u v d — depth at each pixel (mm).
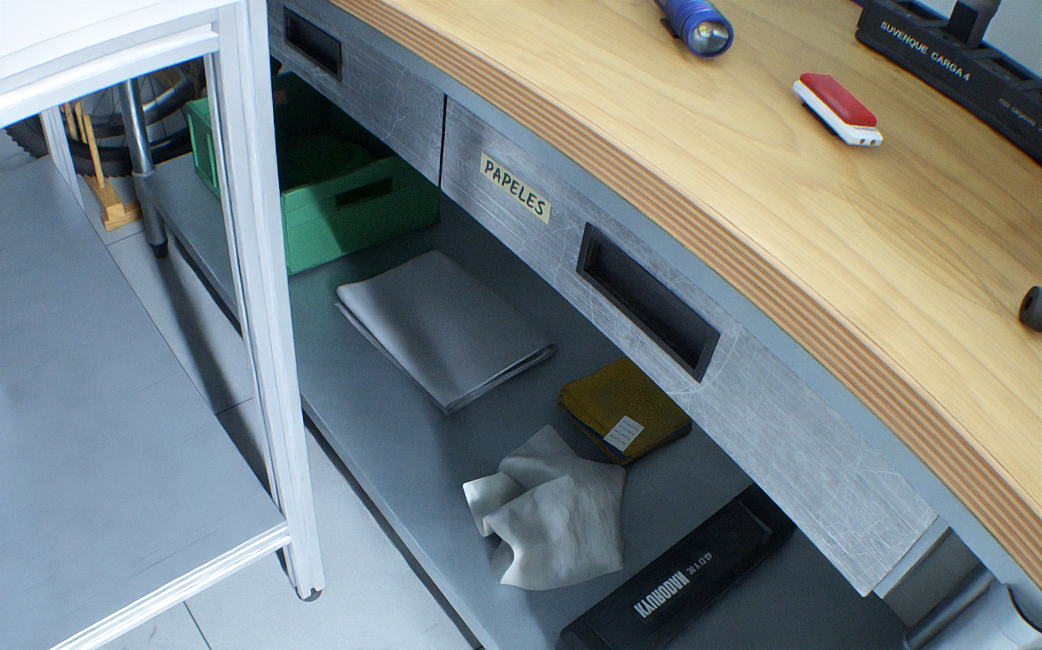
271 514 1038
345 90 698
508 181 571
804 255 344
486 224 624
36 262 1285
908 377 307
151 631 1185
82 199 1757
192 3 460
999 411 302
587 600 1018
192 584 1016
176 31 479
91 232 1334
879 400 325
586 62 434
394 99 639
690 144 388
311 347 1216
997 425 298
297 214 1200
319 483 1352
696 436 1177
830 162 398
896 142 428
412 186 1294
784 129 413
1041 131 436
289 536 1066
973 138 456
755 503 1039
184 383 1148
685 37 439
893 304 332
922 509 399
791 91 446
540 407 1183
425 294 1270
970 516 340
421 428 1145
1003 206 406
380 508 1102
